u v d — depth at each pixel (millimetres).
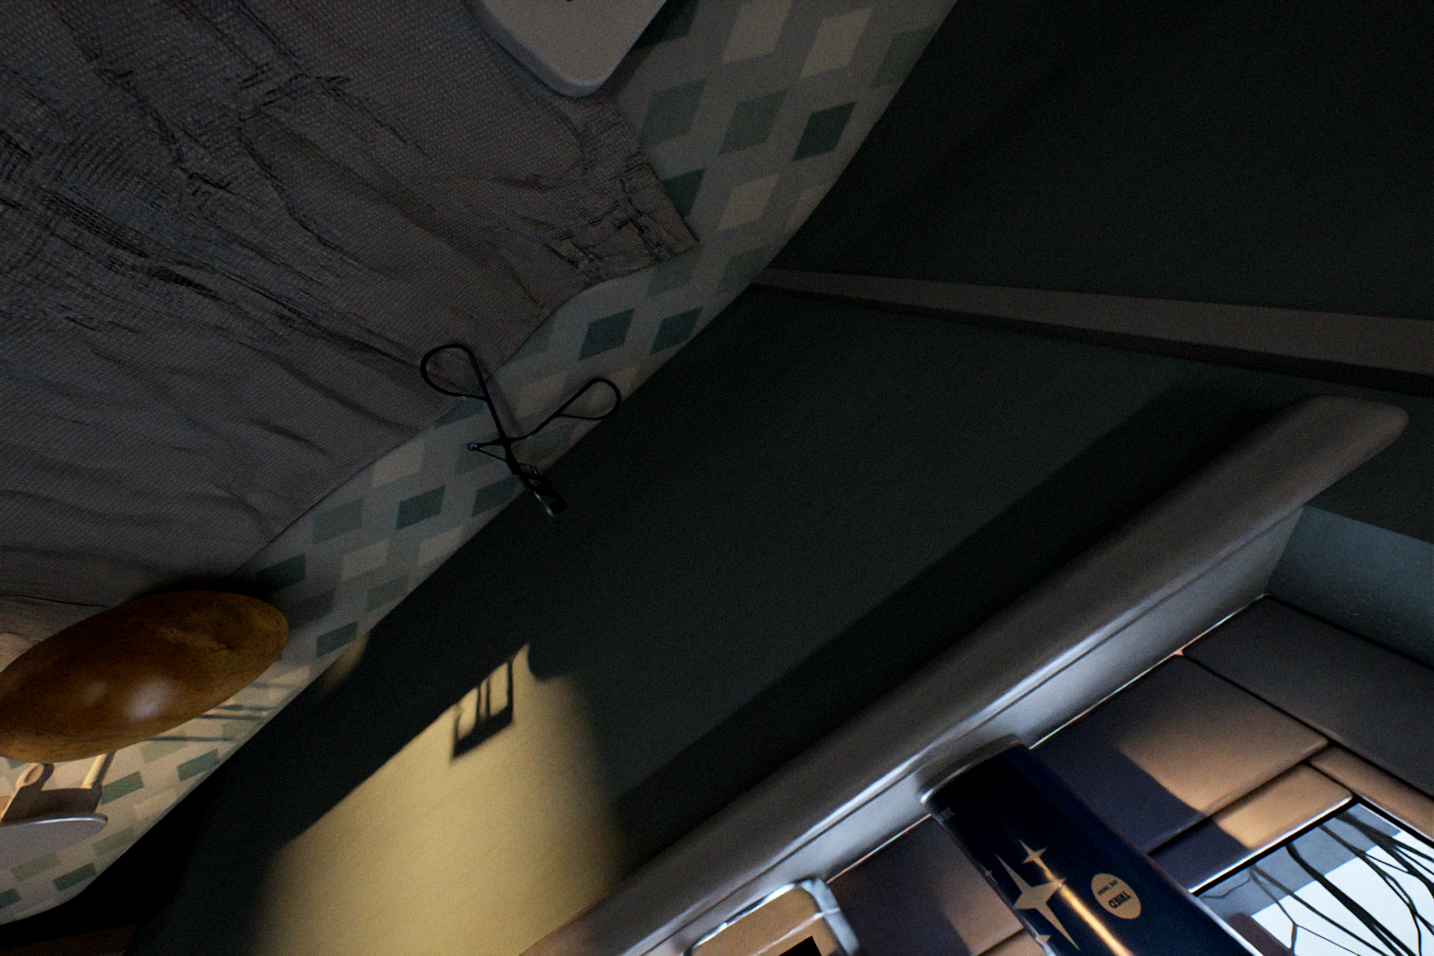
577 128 157
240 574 208
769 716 218
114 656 153
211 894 436
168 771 260
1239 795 219
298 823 417
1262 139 239
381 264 160
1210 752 230
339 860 350
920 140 466
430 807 323
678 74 161
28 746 153
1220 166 245
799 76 175
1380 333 155
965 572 203
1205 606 200
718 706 237
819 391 334
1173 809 227
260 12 120
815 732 202
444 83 140
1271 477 144
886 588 220
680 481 371
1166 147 274
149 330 148
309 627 239
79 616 191
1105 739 254
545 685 326
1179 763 234
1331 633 229
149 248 137
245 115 129
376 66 133
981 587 196
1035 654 154
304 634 240
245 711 256
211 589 207
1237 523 143
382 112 139
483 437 213
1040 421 223
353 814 374
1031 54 433
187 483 178
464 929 250
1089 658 169
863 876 281
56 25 110
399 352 178
